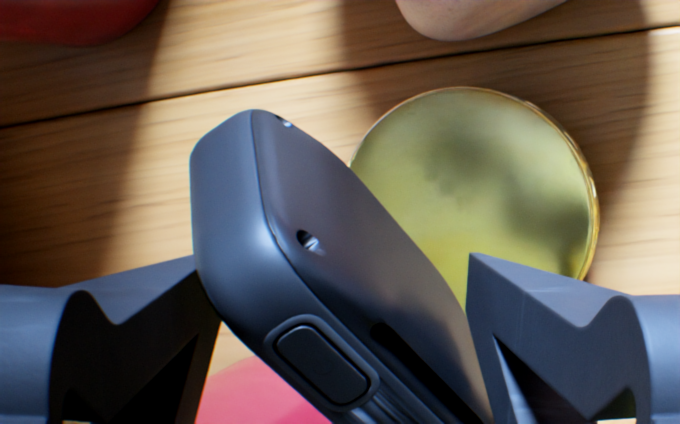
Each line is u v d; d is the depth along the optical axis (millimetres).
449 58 336
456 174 302
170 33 347
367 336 141
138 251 357
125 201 356
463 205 302
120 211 356
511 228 301
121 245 358
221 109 347
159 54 349
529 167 300
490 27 301
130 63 350
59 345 90
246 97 346
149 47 349
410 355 153
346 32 339
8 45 357
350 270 140
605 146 331
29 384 87
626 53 327
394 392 147
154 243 356
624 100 329
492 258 165
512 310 145
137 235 356
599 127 331
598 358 113
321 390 142
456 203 303
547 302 132
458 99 301
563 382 124
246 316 133
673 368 100
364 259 145
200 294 147
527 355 138
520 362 152
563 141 299
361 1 337
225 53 345
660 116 328
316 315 135
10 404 86
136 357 115
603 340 111
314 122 343
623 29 327
